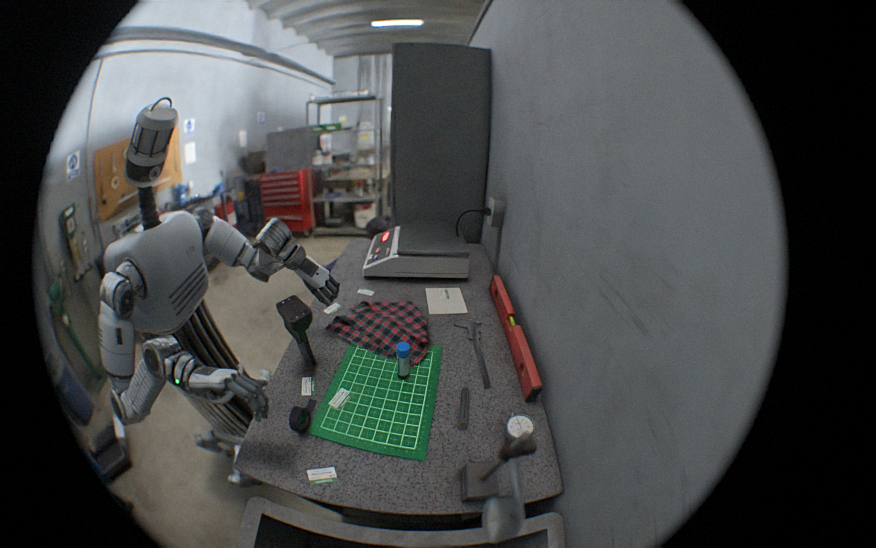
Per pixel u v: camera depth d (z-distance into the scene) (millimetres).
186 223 509
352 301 770
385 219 2340
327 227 3570
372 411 443
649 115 162
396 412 444
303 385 484
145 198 367
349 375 521
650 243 207
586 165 343
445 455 360
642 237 222
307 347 498
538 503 303
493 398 469
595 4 139
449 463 344
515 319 698
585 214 363
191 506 396
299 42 4229
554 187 474
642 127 184
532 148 569
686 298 140
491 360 566
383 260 849
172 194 2167
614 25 135
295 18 3176
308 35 4401
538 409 428
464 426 408
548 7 273
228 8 1524
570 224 417
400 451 366
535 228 586
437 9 3498
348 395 472
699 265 122
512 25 498
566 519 192
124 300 271
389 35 5090
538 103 488
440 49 799
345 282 862
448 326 679
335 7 3110
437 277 902
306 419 402
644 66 129
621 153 243
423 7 3213
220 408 628
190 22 1027
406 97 920
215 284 2340
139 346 1267
